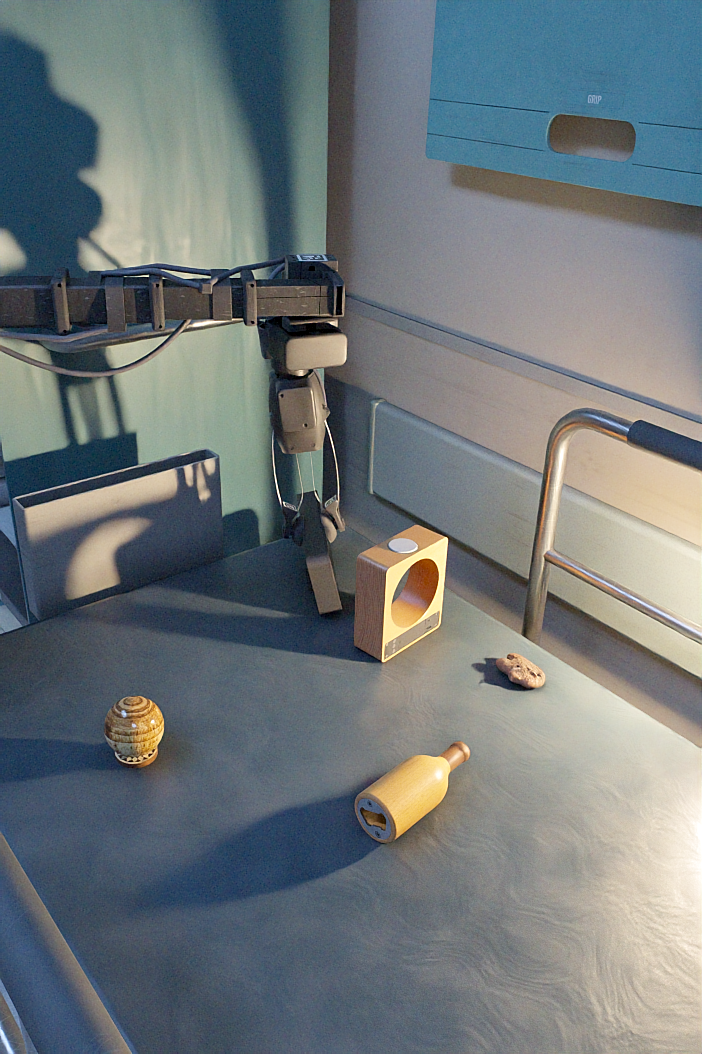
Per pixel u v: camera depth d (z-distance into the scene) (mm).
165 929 753
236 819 859
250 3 1197
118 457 1335
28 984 405
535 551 1161
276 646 1097
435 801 851
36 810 862
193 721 977
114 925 755
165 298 927
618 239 1073
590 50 991
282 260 1018
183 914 766
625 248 1069
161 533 1240
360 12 1300
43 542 1137
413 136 1285
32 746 937
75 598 1196
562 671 1069
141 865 809
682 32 908
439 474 1395
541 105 1057
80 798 877
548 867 819
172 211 1241
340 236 1468
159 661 1066
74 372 949
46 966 410
